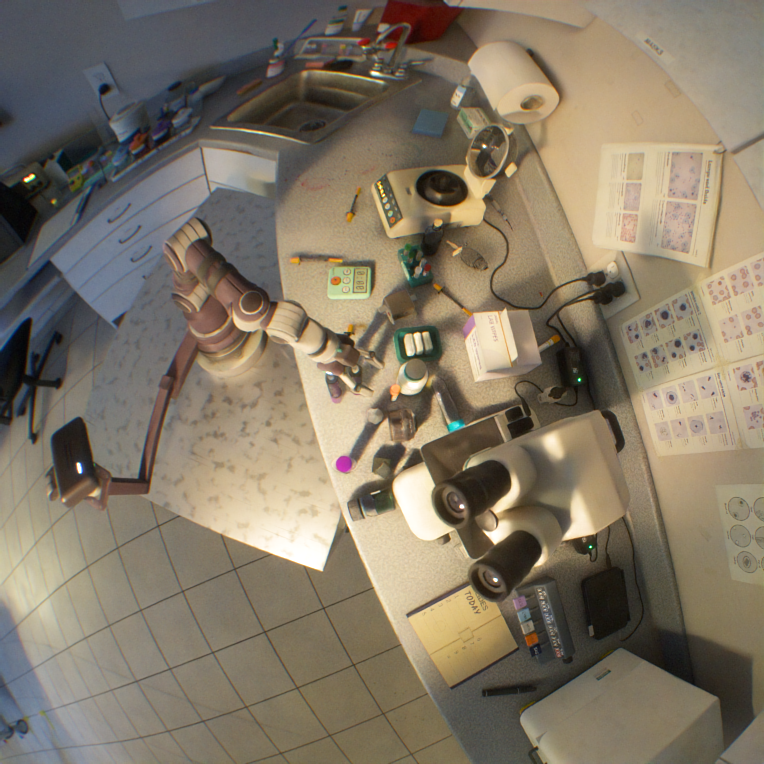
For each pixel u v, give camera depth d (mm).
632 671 768
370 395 523
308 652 1308
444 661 689
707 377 590
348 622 1396
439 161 648
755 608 662
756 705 721
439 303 677
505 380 750
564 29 338
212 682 1076
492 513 301
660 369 676
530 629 744
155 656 933
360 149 554
